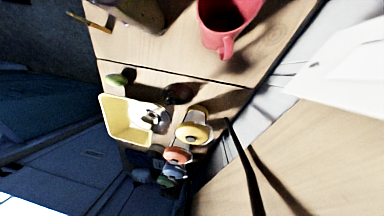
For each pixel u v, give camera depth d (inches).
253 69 8.23
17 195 22.16
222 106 10.63
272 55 7.49
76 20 39.87
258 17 6.56
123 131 14.75
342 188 2.61
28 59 55.54
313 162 3.32
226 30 7.11
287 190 3.73
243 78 8.74
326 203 2.77
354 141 2.69
